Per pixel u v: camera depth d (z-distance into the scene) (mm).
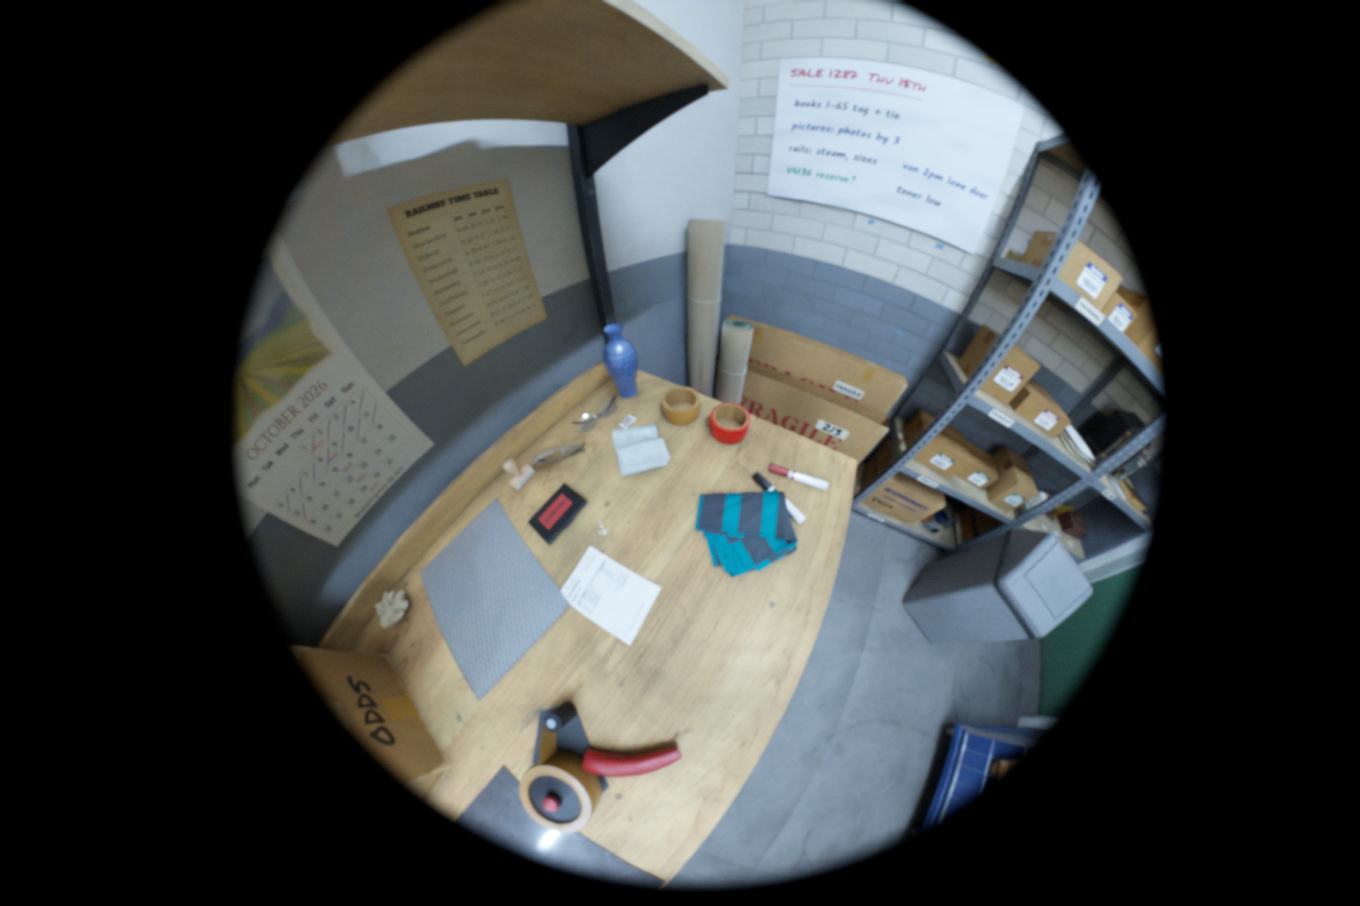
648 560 365
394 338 203
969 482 786
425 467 307
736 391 1068
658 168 472
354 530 176
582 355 596
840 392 1118
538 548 359
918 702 500
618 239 512
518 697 184
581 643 263
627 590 328
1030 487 530
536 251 359
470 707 147
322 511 123
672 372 1080
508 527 375
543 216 329
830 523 408
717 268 739
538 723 163
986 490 746
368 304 149
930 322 742
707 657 263
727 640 281
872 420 959
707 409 615
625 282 610
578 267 461
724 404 559
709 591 333
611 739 168
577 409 607
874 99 305
